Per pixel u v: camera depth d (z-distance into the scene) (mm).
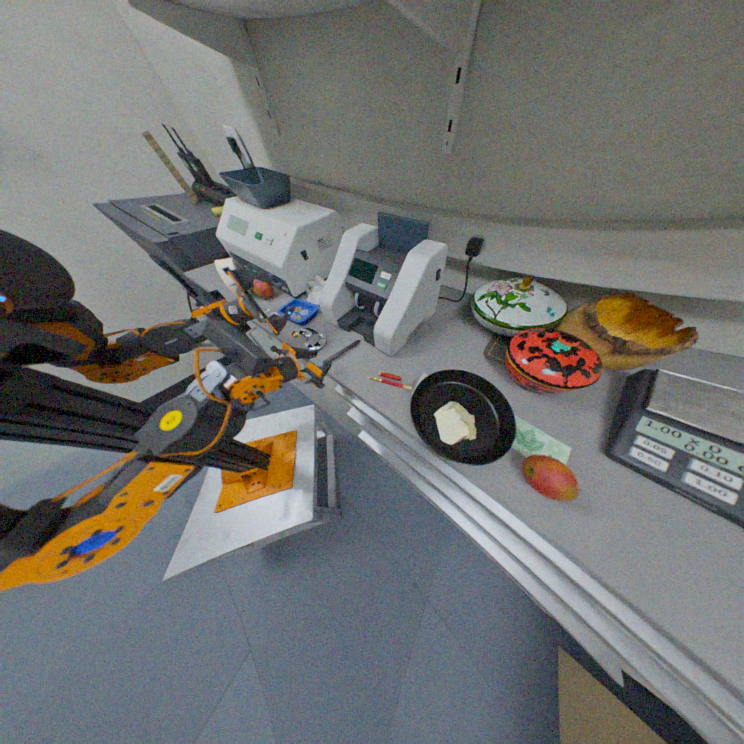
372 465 1221
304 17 601
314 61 632
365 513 1087
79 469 1355
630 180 434
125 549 1112
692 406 400
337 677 845
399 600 920
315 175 836
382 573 963
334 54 595
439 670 840
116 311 1236
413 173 616
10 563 267
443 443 412
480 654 854
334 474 1086
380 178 682
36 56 950
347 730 802
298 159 845
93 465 1360
